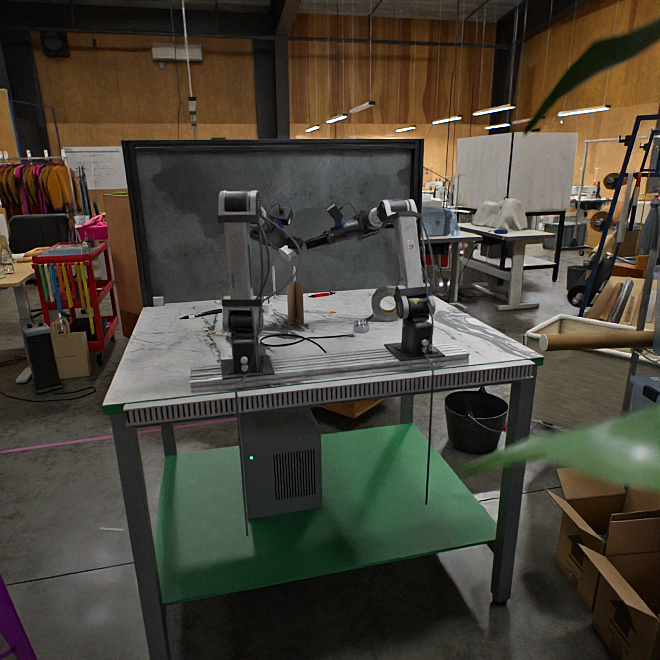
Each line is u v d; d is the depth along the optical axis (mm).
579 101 11287
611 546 1555
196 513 1843
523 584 1808
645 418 358
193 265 2066
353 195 2132
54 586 1835
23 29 10371
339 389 1292
